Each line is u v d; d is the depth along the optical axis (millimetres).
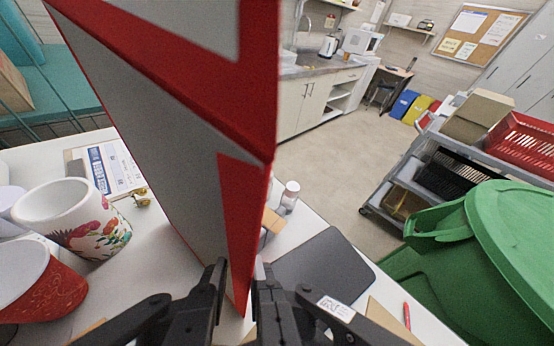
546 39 1808
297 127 1996
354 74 2234
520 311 390
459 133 919
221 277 97
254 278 98
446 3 2465
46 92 539
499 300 423
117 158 433
